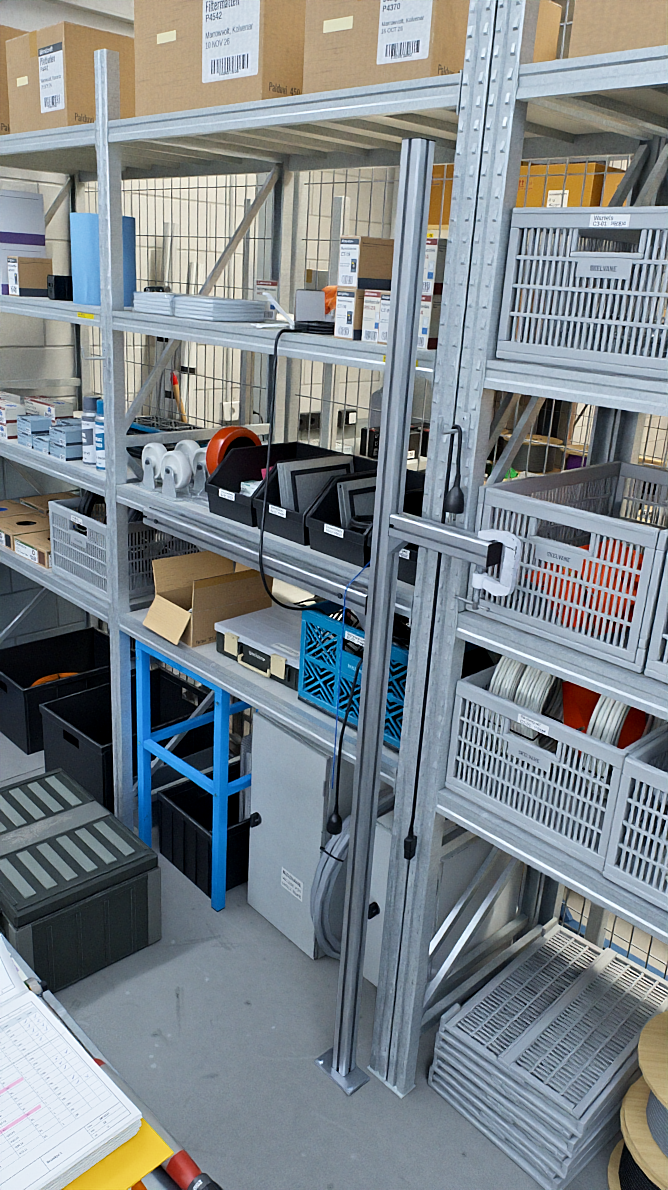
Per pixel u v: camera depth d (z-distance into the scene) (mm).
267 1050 2126
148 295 2216
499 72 1368
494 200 1416
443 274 1605
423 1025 2031
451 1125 1965
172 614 2376
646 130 1677
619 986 2081
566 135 1881
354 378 4812
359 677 1933
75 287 2489
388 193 4612
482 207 1434
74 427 2702
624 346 1335
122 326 2249
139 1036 2142
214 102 1888
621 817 1481
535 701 1703
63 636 3721
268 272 4219
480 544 1479
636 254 1292
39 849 2331
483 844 2196
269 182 2513
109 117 2130
